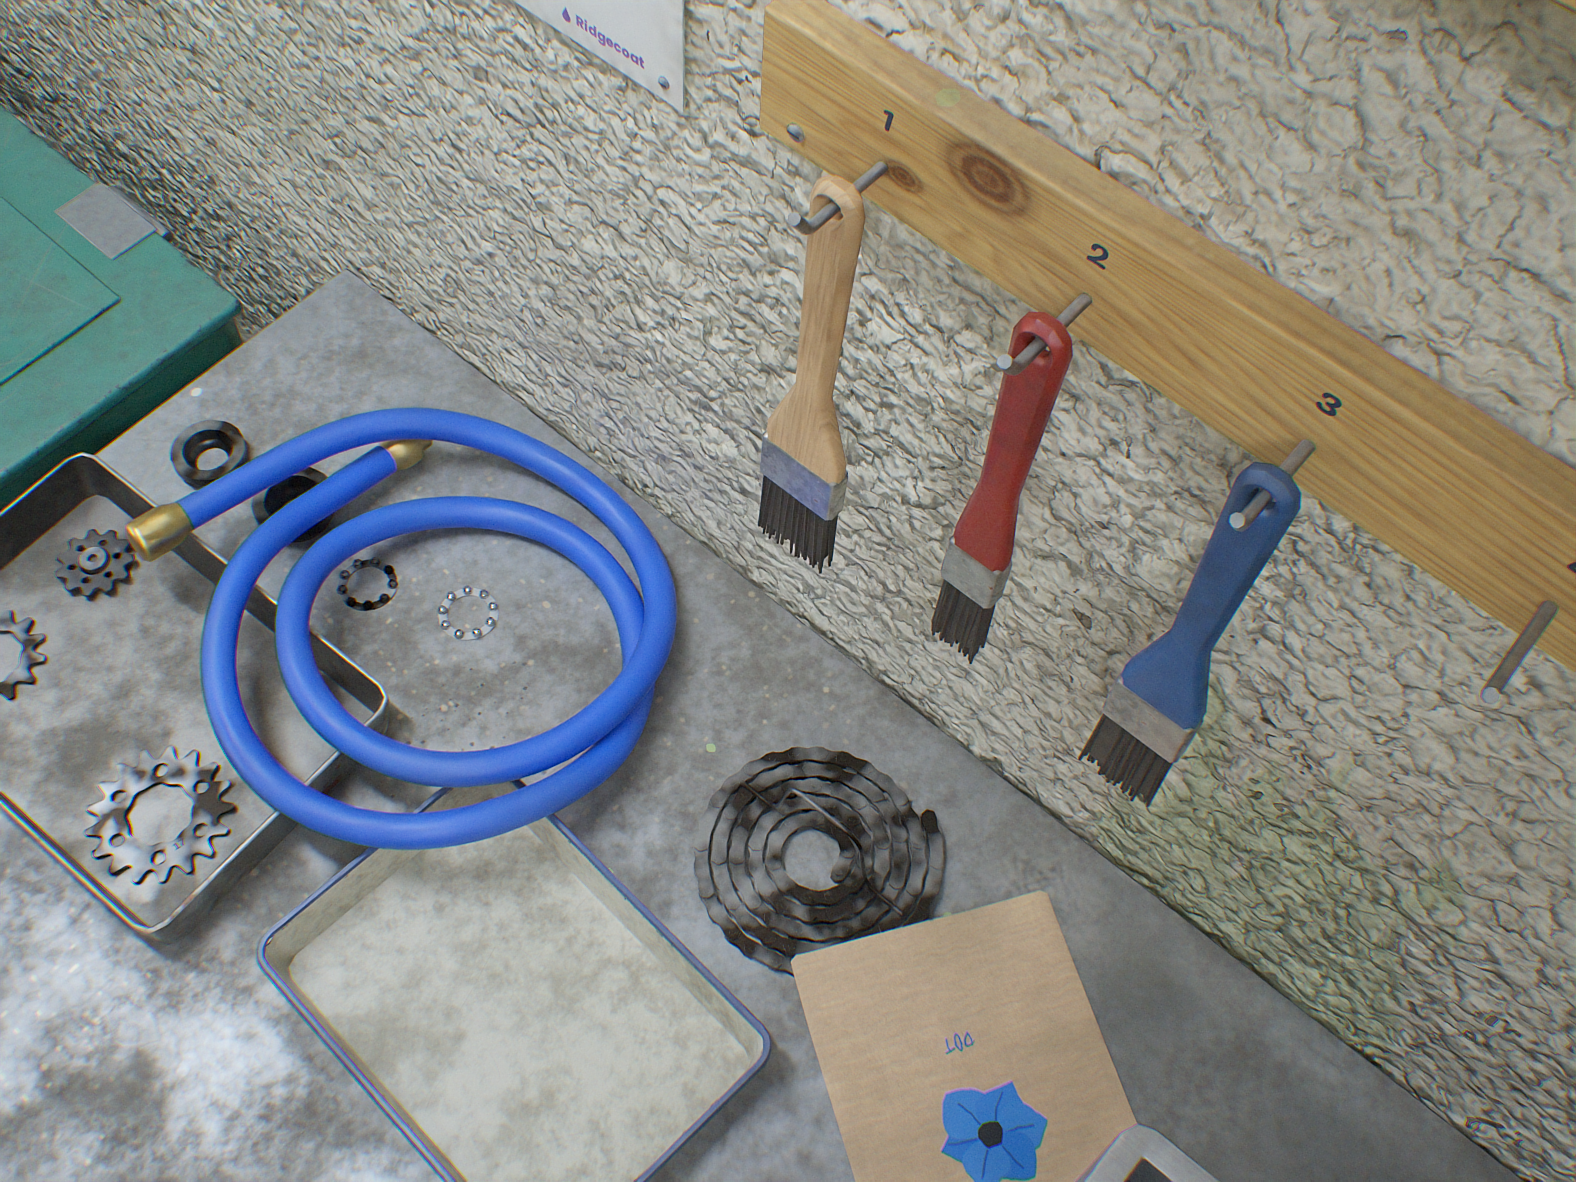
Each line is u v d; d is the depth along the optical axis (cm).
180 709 89.9
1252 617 67.5
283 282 118.1
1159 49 51.9
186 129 112.1
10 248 104.2
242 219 115.6
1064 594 75.5
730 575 96.1
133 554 94.1
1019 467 61.6
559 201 83.6
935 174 59.1
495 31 77.0
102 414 99.4
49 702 89.7
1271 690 69.7
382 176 95.9
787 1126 80.2
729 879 85.9
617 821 88.0
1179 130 53.6
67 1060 80.1
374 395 101.6
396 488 98.1
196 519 90.7
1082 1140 80.2
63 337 100.8
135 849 85.3
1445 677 61.2
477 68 81.0
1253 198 53.0
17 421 97.8
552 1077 80.7
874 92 58.4
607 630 93.9
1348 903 76.2
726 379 84.2
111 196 107.0
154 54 107.5
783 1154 79.5
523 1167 78.4
